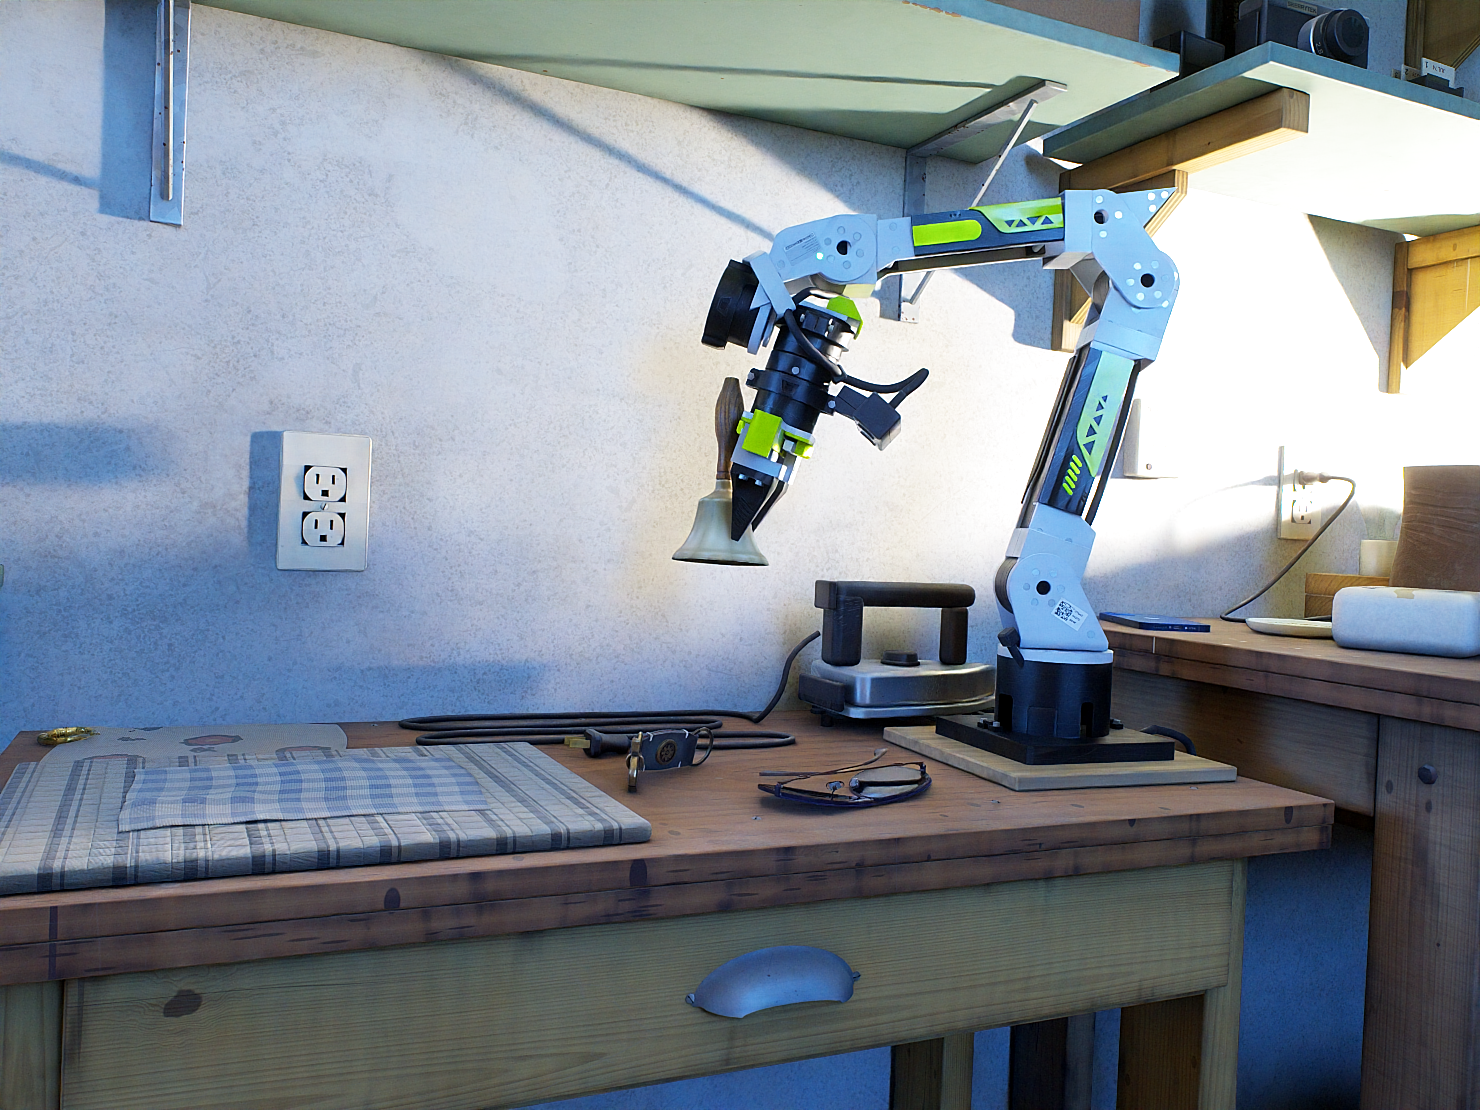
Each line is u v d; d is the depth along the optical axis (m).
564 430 1.104
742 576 1.185
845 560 1.234
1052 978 0.801
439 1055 0.630
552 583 1.104
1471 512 1.185
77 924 0.536
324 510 1.013
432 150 1.046
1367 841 1.581
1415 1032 0.899
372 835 0.623
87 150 0.935
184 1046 0.578
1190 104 1.109
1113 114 1.178
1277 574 1.495
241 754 0.812
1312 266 1.504
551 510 1.101
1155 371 1.401
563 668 1.111
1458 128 1.140
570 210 1.099
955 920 0.766
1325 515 1.528
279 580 1.004
